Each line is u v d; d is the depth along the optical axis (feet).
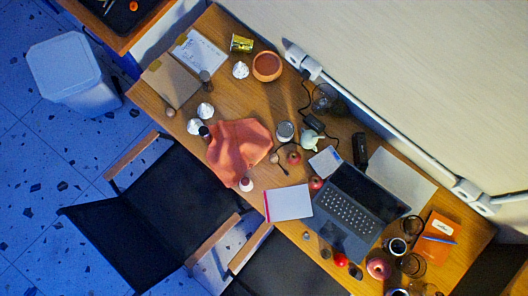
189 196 7.122
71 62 7.438
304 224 6.026
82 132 8.821
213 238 6.289
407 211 5.437
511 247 6.049
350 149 6.237
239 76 6.364
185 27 7.003
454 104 4.328
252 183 6.027
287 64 6.500
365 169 6.178
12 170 8.671
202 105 5.998
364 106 5.750
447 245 5.923
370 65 4.855
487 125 4.235
